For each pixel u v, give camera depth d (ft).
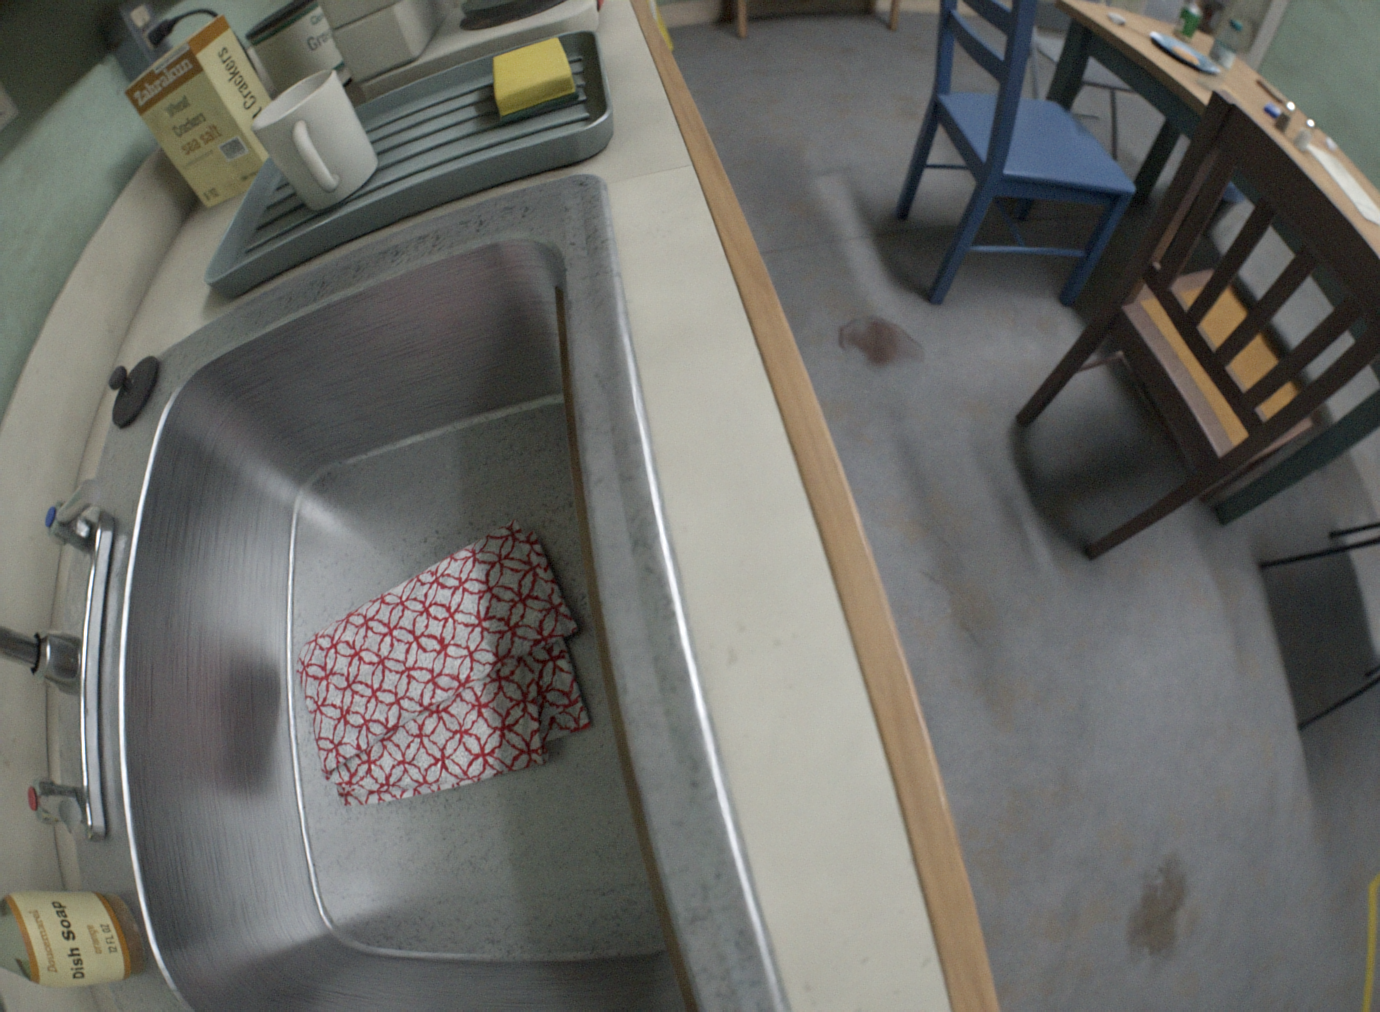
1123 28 3.024
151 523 0.853
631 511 0.770
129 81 0.925
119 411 0.923
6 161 0.450
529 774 1.119
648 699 0.665
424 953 0.907
